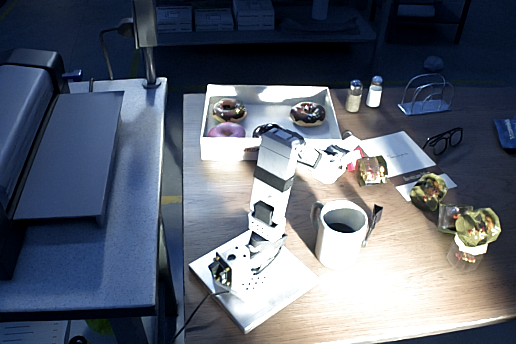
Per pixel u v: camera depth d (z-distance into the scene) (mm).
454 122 1187
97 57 2962
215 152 1016
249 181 979
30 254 654
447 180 1005
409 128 1155
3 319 591
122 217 722
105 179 704
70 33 3252
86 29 3307
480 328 1538
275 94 1183
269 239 726
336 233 749
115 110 850
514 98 1306
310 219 902
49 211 646
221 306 738
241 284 743
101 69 2837
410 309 750
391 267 817
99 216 684
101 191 683
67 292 609
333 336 709
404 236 875
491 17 3883
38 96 793
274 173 666
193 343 690
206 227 875
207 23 2756
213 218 894
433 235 879
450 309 750
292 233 872
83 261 652
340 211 820
